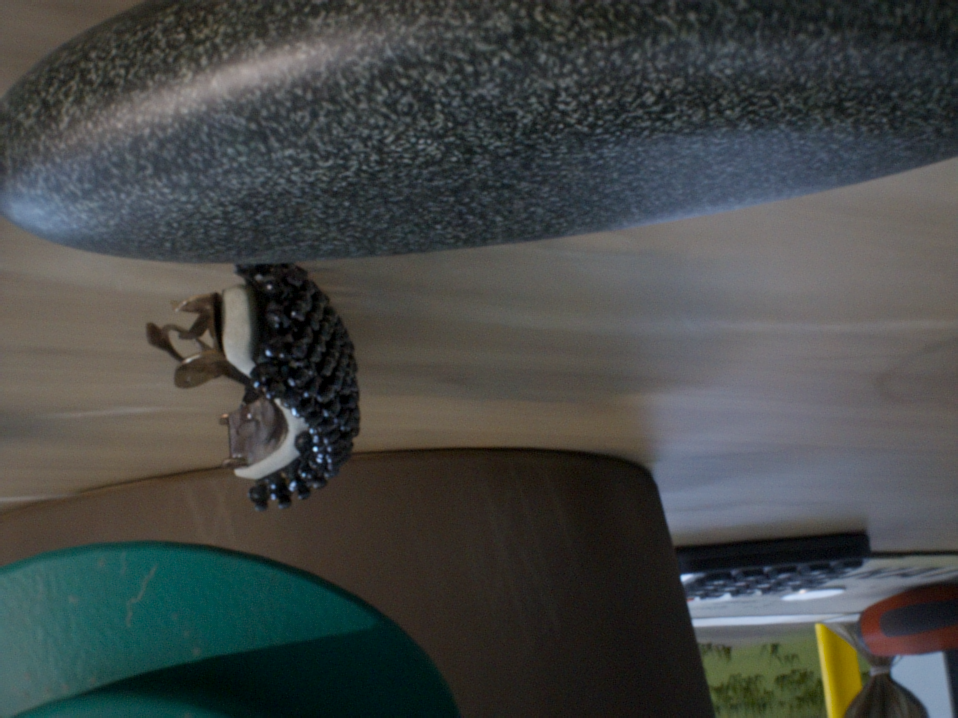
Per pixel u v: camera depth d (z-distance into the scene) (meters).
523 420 0.416
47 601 0.108
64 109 0.184
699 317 0.347
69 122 0.184
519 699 0.423
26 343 0.316
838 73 0.173
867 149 0.186
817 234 0.304
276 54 0.172
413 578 0.422
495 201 0.190
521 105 0.171
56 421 0.371
